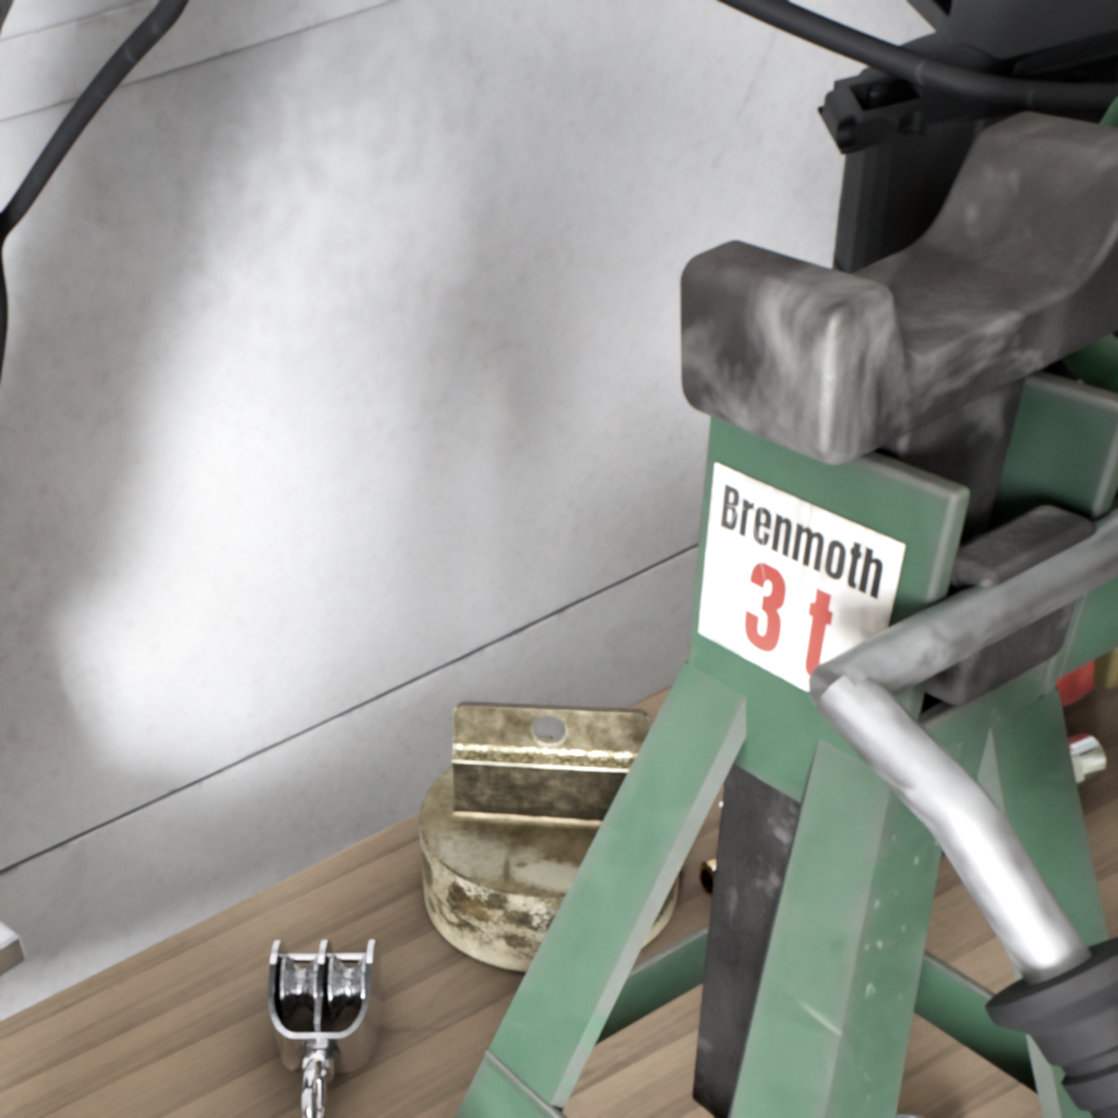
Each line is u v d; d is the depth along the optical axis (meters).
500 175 0.690
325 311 0.677
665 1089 0.537
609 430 0.808
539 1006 0.436
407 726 0.846
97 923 0.799
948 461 0.306
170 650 0.729
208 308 0.646
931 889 0.346
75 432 0.643
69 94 0.572
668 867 0.383
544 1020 0.435
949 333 0.287
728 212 0.774
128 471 0.666
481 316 0.725
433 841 0.584
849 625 0.315
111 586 0.692
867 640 0.290
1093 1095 0.270
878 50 0.372
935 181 0.403
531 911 0.561
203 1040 0.579
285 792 0.822
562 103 0.689
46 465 0.644
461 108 0.663
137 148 0.597
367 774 0.849
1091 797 0.625
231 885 0.838
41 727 0.713
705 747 0.364
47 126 0.575
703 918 0.598
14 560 0.659
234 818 0.812
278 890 0.638
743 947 0.409
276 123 0.622
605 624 0.890
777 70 0.745
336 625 0.777
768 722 0.349
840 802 0.336
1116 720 0.658
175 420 0.665
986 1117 0.515
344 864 0.646
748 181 0.770
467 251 0.702
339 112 0.634
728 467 0.325
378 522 0.756
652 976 0.484
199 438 0.676
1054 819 0.358
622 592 0.883
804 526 0.313
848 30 0.370
